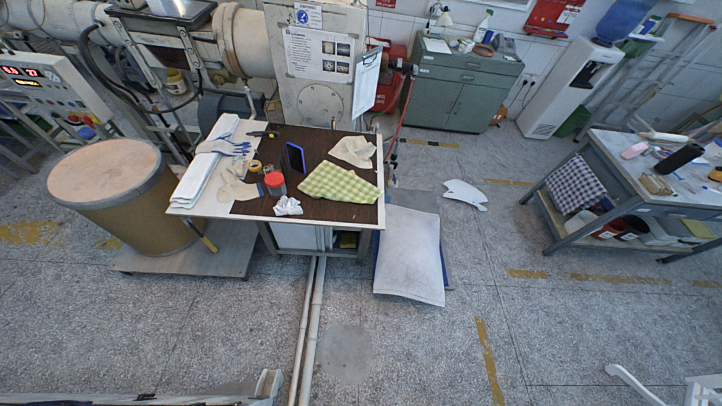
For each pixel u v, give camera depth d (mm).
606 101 2607
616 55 2092
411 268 1438
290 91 1234
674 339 1622
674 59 2346
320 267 1555
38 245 1465
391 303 1530
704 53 2352
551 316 1611
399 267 1450
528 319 1579
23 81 1095
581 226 1675
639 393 1343
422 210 1880
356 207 1057
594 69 2259
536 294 1691
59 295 1327
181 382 1179
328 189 1073
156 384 1163
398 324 1462
